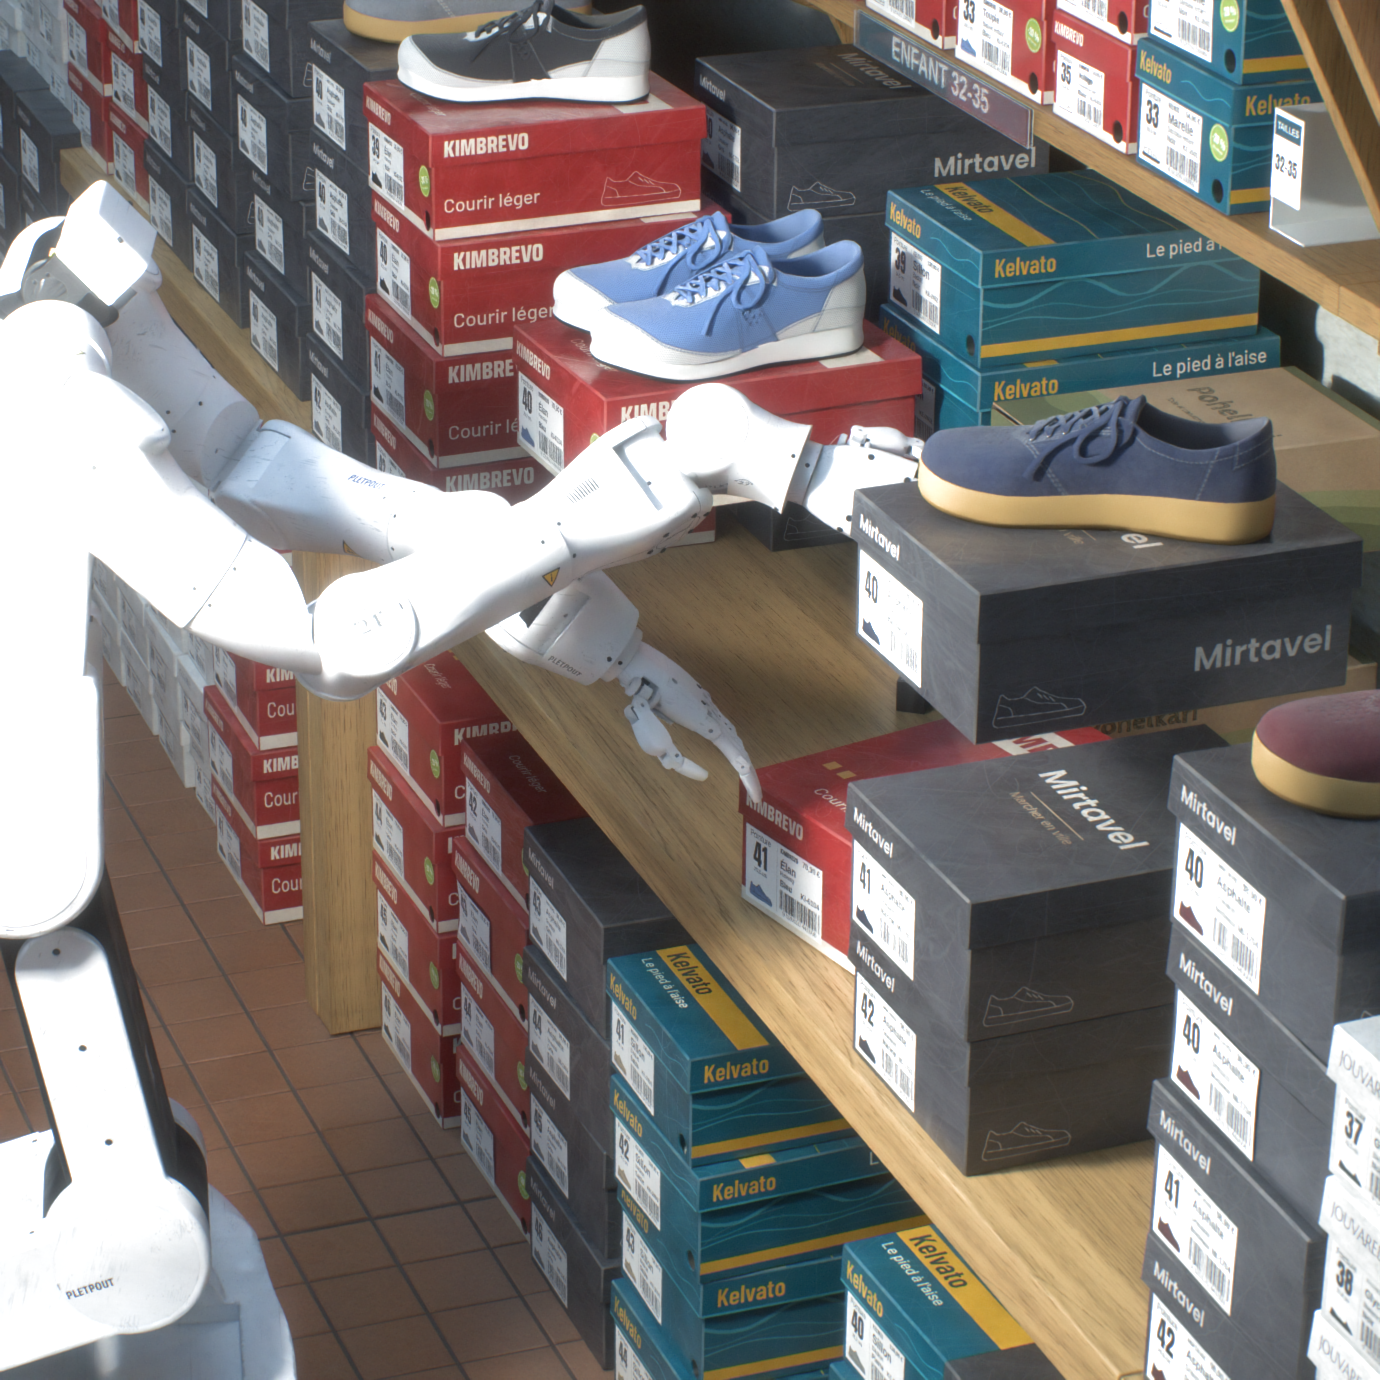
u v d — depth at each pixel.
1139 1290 2.998
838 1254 4.028
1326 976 2.534
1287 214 3.473
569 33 4.227
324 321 4.645
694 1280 3.997
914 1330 3.465
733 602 4.266
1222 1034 2.689
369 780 4.861
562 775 3.971
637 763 3.888
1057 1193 3.132
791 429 3.320
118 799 5.671
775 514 4.383
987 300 3.790
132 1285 3.598
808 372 3.810
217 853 5.509
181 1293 3.606
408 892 4.781
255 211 4.972
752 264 3.795
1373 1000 2.535
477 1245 4.559
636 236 4.256
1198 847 2.682
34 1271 3.582
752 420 3.310
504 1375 4.308
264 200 4.910
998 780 3.255
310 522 3.587
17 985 3.524
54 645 3.378
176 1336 3.840
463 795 4.636
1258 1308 2.678
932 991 3.148
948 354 3.861
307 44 4.566
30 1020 3.526
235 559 3.149
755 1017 3.972
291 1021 5.059
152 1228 3.578
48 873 3.437
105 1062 3.549
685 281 3.831
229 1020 5.061
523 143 4.185
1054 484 3.069
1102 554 3.034
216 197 5.149
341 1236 4.576
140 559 3.135
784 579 4.326
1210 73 3.499
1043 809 3.204
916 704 3.992
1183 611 3.028
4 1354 3.612
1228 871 2.644
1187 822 2.684
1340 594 3.080
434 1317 4.417
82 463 3.111
